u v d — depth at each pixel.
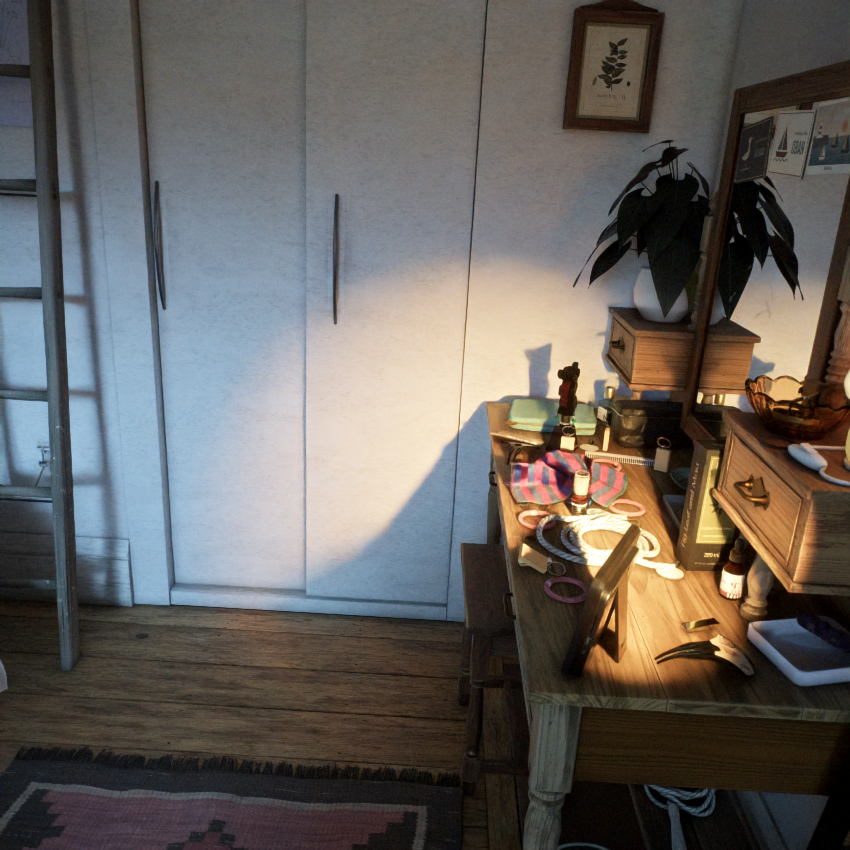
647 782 1.035
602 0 1.848
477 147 2.006
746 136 1.505
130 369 2.170
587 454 1.763
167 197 2.065
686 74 1.894
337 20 1.889
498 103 1.928
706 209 1.740
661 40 1.872
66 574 2.035
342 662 2.186
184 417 2.264
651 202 1.702
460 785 1.777
